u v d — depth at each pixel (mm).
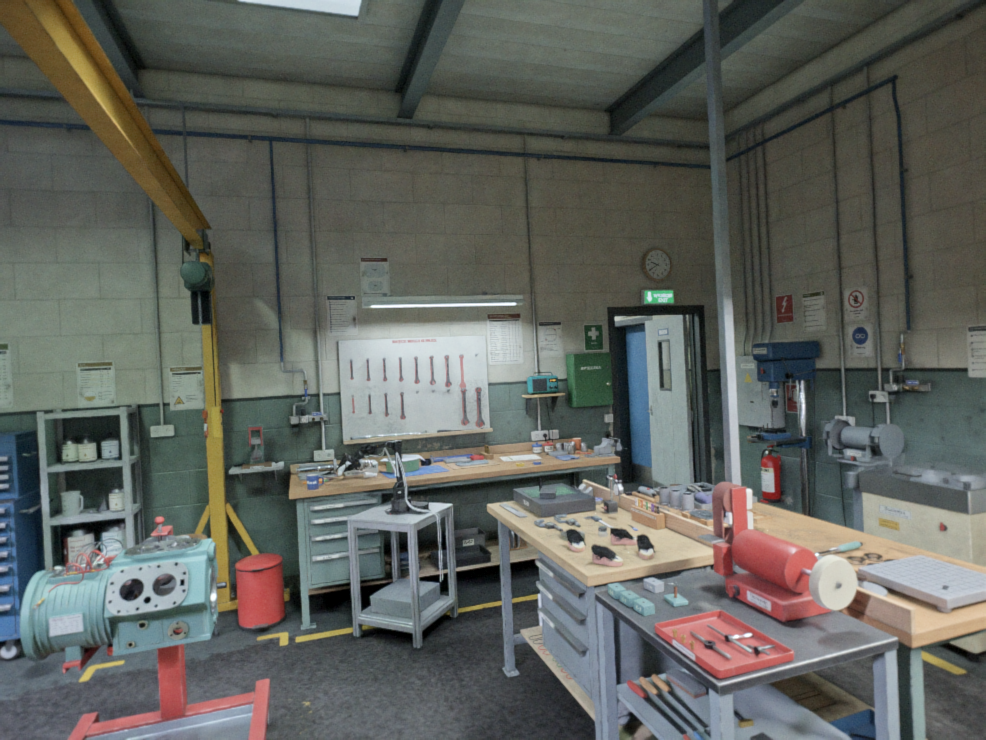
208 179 4390
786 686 2593
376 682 3182
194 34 3874
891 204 4076
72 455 3984
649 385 6699
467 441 4981
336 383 4658
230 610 4246
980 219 3551
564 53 4353
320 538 3898
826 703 2455
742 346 5516
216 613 2326
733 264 5576
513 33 4053
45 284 4069
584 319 5325
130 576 2052
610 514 2938
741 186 5427
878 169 4154
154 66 4247
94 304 4158
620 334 7855
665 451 6374
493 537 5043
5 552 3574
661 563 2226
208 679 3296
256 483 4472
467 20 3872
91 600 2035
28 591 2000
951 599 1771
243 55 4161
